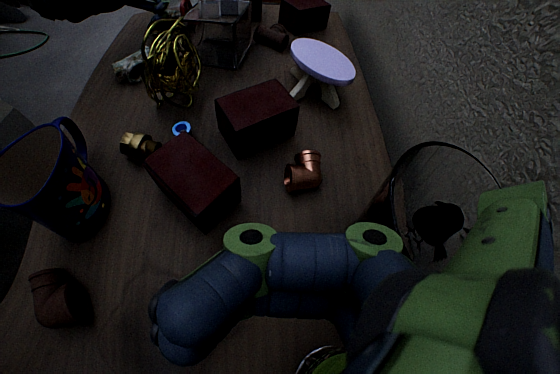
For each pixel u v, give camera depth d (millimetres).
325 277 59
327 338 210
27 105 1221
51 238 206
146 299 203
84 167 189
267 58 364
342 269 59
